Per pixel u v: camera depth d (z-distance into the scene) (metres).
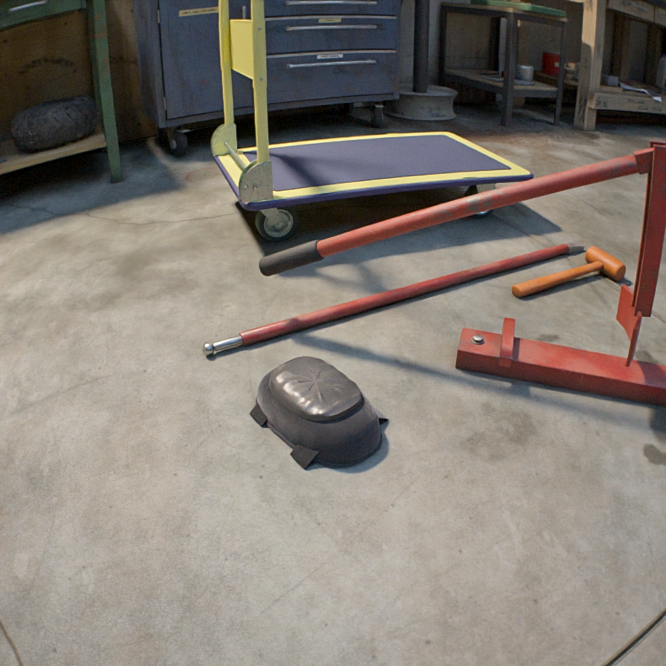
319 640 0.515
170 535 0.628
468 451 0.746
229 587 0.570
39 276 1.200
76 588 0.549
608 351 0.935
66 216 1.523
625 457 0.715
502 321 1.019
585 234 1.379
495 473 0.710
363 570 0.592
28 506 0.645
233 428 0.789
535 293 1.108
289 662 0.492
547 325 1.007
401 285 1.131
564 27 2.270
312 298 1.090
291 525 0.647
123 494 0.678
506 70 2.298
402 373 0.893
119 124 2.185
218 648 0.503
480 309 1.054
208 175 1.764
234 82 1.863
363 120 2.438
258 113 1.039
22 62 1.811
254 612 0.544
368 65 2.058
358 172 1.287
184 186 1.680
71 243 1.350
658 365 0.831
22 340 0.976
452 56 2.739
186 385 0.870
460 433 0.776
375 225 0.839
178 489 0.691
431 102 2.427
